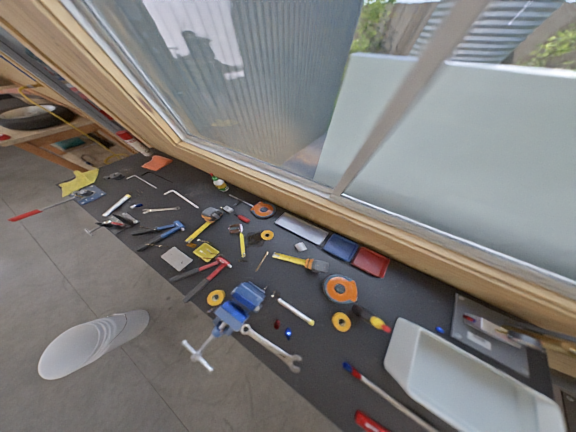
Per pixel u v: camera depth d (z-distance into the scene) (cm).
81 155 204.0
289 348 46.2
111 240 155.9
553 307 36.9
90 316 116.9
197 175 94.8
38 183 205.8
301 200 57.5
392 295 55.2
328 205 54.3
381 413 38.8
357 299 54.3
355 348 46.3
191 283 56.9
